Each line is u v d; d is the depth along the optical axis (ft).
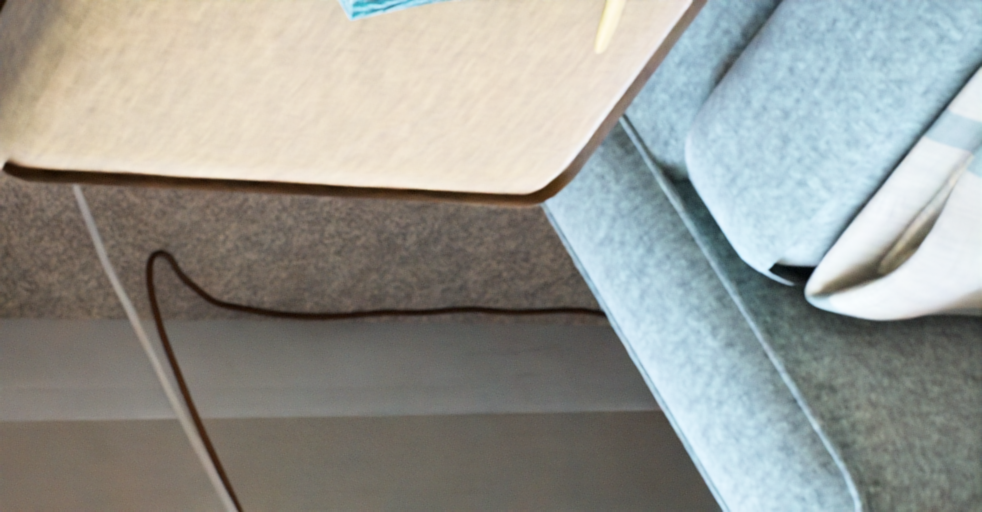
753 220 5.017
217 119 4.020
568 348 7.645
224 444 6.631
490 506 7.018
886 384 5.164
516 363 7.457
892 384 5.175
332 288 7.017
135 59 3.829
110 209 6.313
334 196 4.363
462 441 7.152
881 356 5.226
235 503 5.901
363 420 6.992
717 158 5.090
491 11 4.102
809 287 5.046
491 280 7.347
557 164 4.567
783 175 4.959
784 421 5.029
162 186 4.143
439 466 7.024
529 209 7.152
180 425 6.593
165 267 6.600
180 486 6.435
